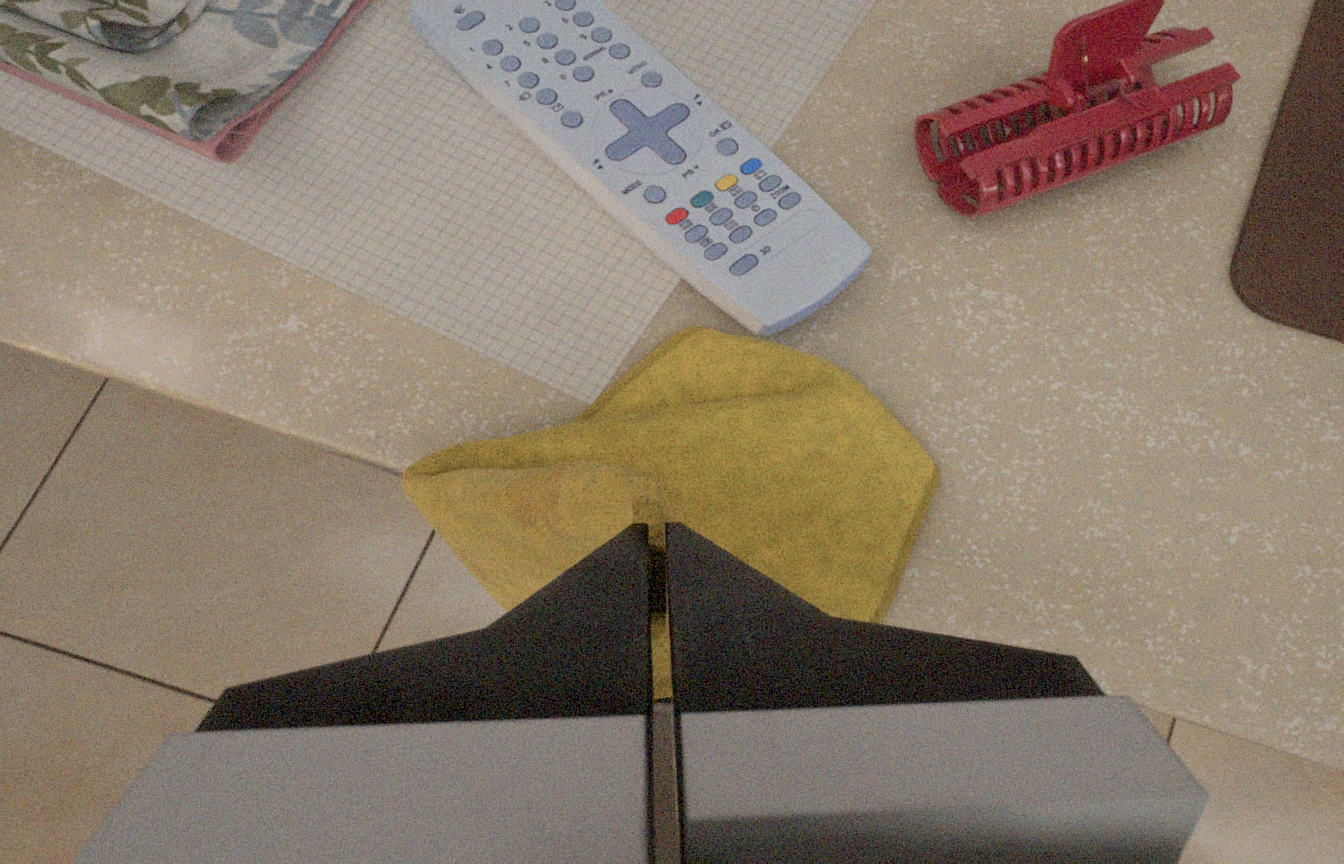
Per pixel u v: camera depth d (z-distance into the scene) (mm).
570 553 180
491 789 59
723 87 304
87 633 1103
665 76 279
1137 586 272
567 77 277
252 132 291
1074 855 61
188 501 1145
